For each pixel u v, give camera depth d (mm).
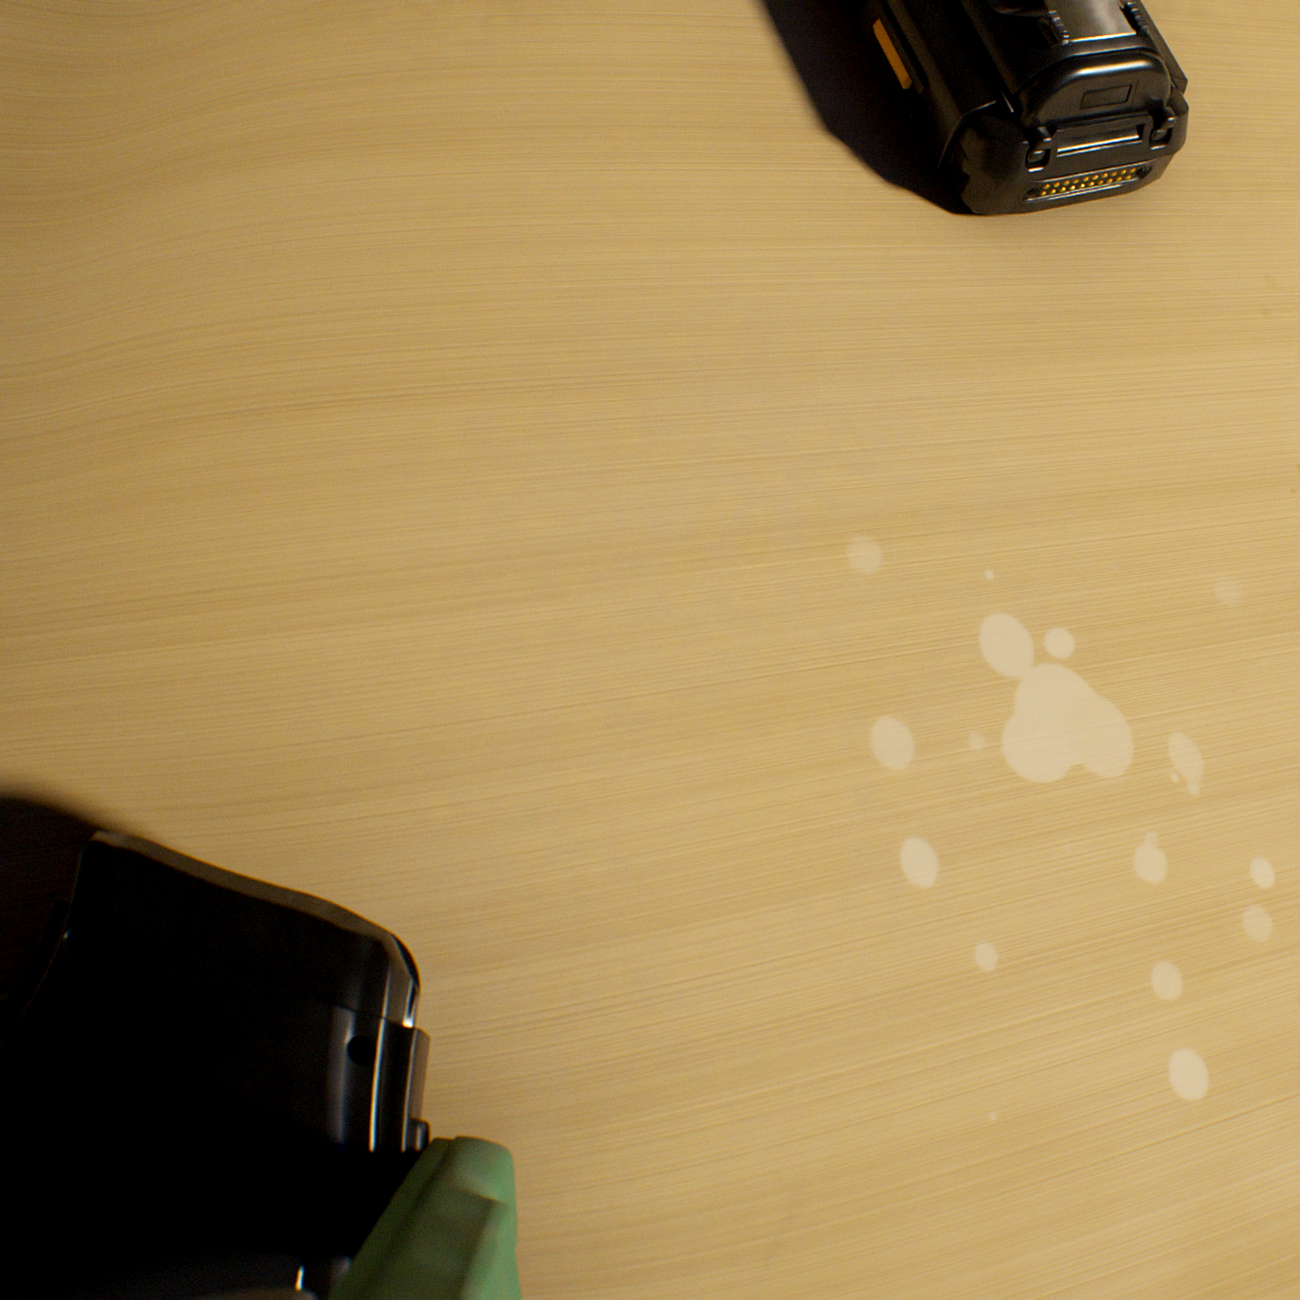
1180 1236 208
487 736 203
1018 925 220
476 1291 97
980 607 242
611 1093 188
